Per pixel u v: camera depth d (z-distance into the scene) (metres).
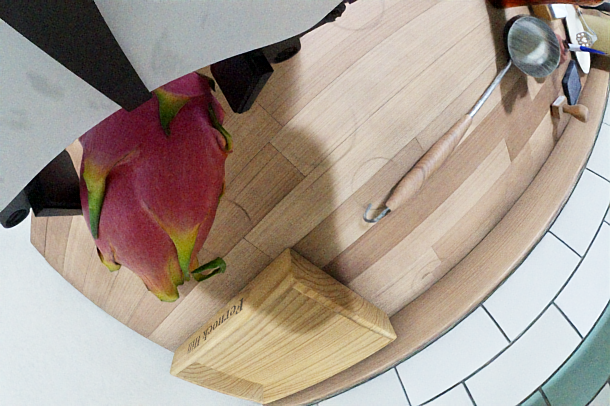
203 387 0.294
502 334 0.185
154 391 0.246
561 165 0.199
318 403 0.305
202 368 0.318
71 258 0.210
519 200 0.252
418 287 0.301
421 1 0.133
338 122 0.186
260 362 0.331
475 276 0.256
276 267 0.228
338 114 0.183
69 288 0.236
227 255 0.234
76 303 0.233
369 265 0.265
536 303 0.168
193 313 0.272
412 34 0.151
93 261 0.217
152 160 0.063
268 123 0.180
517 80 0.171
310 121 0.184
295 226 0.228
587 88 0.149
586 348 0.073
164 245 0.075
